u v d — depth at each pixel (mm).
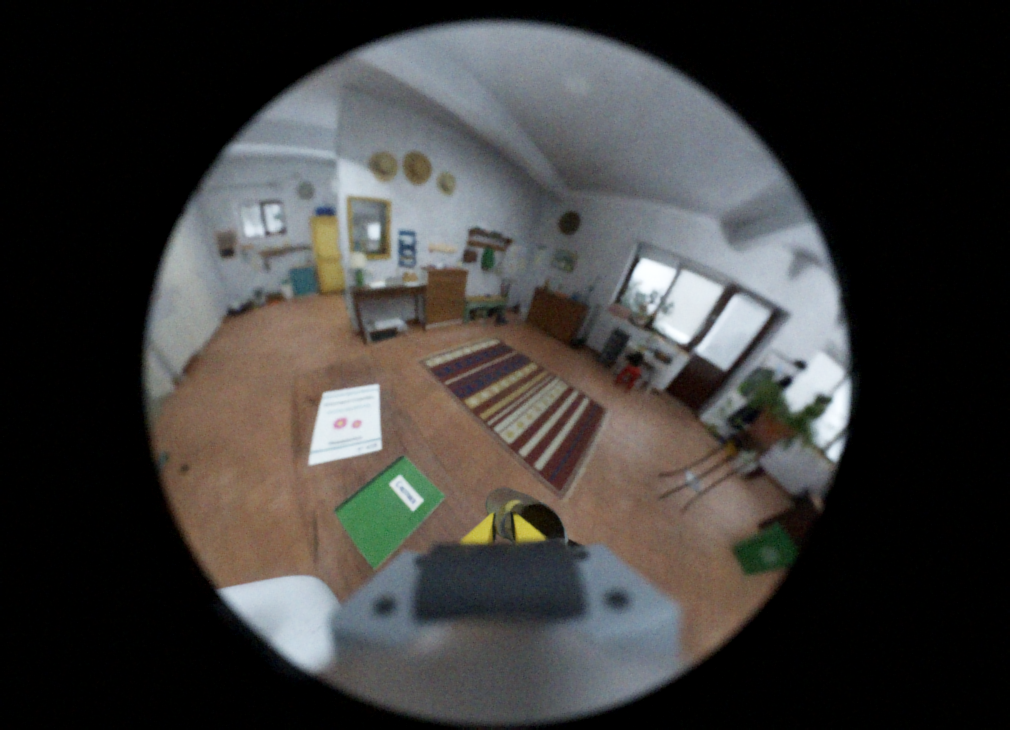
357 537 275
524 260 4119
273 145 878
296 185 2113
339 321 2768
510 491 184
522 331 3862
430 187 1952
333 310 3067
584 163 1784
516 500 129
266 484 803
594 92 660
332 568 218
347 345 2287
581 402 2354
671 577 797
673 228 2003
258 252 2241
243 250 2012
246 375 1386
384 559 261
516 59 512
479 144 1872
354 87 668
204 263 1353
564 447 1729
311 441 404
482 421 1801
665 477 1571
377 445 457
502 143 1437
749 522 1063
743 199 867
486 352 2862
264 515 664
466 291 3561
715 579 703
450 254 2841
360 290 1919
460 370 2373
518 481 1382
